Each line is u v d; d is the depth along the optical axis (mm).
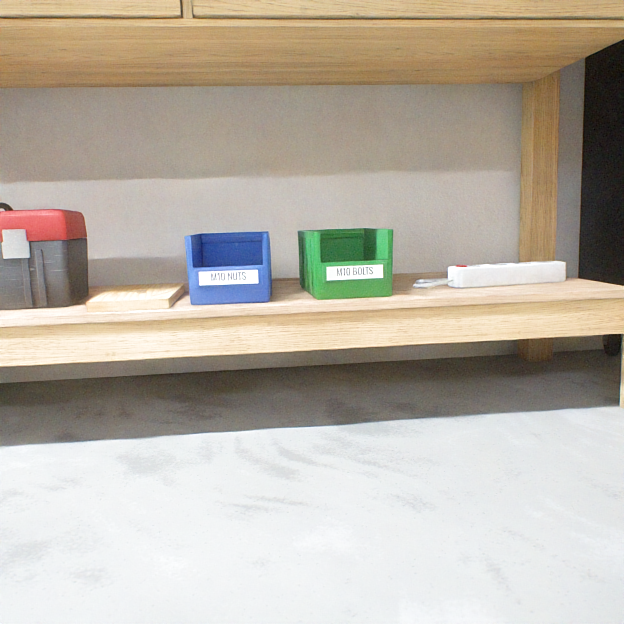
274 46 1207
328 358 1771
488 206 1757
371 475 1003
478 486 950
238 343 1154
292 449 1127
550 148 1642
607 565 729
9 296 1189
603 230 1659
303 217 1704
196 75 1425
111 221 1650
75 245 1259
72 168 1620
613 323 1231
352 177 1703
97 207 1641
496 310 1200
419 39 1190
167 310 1124
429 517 858
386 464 1045
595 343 1855
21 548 809
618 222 1591
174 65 1329
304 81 1523
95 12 1034
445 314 1190
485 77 1542
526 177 1678
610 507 870
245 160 1665
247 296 1179
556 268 1363
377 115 1686
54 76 1393
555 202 1665
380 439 1163
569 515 851
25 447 1180
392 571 730
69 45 1157
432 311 1186
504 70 1473
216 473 1030
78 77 1409
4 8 1018
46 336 1114
